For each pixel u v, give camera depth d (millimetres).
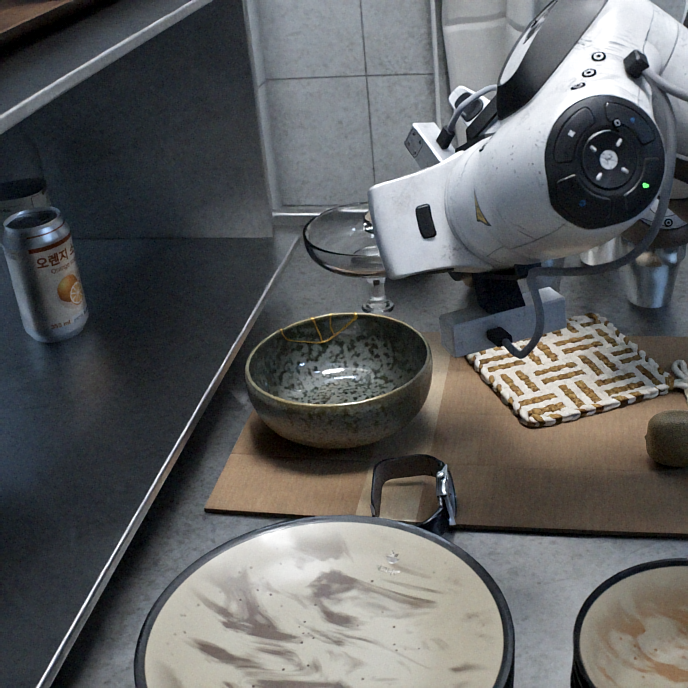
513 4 1196
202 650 602
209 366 888
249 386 818
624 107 511
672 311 1007
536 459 801
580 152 509
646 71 524
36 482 752
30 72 673
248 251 1109
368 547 665
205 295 1019
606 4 553
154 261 1109
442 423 860
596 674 520
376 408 779
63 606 627
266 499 788
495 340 678
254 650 605
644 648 554
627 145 511
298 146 1484
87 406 846
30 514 717
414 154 866
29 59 715
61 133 1126
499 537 728
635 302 1024
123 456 774
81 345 946
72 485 745
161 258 1114
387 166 1471
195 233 1154
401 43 1377
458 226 628
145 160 1122
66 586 644
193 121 1087
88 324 985
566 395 869
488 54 1358
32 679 571
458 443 831
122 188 1145
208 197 1128
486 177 568
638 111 513
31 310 933
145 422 816
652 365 895
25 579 653
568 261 1133
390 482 793
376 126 1444
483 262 640
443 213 639
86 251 1154
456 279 726
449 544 646
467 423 856
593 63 535
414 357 878
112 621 684
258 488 801
